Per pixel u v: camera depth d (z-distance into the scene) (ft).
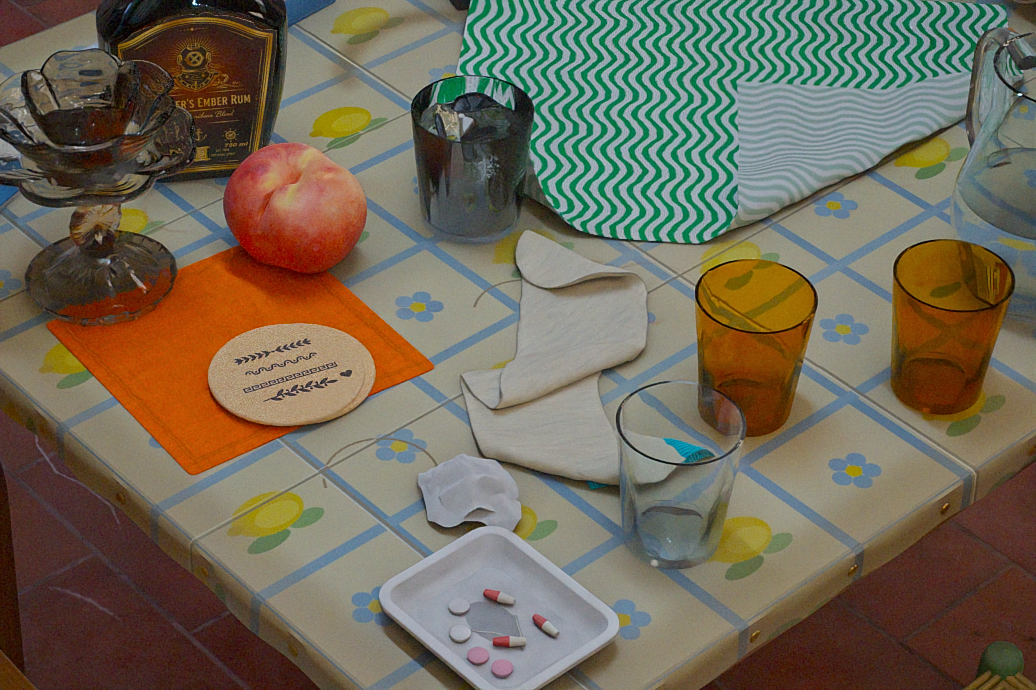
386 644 4.763
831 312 5.589
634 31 6.466
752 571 4.943
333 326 5.498
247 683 8.035
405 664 4.724
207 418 5.250
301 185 5.486
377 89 6.234
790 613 4.920
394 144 6.051
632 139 6.087
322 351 5.388
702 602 4.873
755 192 5.811
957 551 8.598
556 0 6.567
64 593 8.326
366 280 5.634
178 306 5.538
